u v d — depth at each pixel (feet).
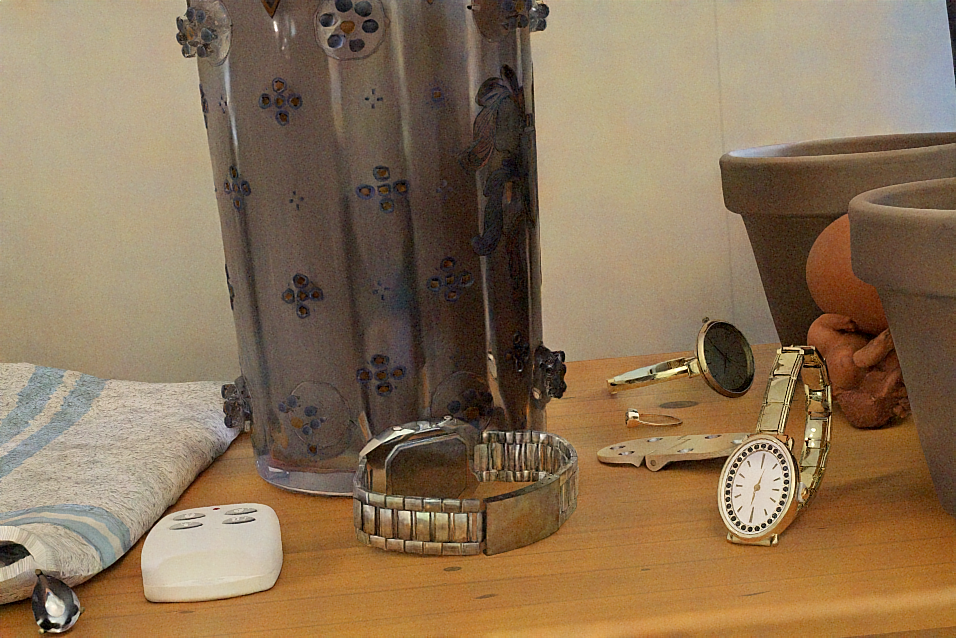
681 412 2.314
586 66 2.813
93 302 2.829
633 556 1.715
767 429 1.755
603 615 1.553
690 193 2.856
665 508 1.872
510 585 1.657
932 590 1.551
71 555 1.691
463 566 1.728
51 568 1.635
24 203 2.798
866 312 2.081
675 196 2.855
